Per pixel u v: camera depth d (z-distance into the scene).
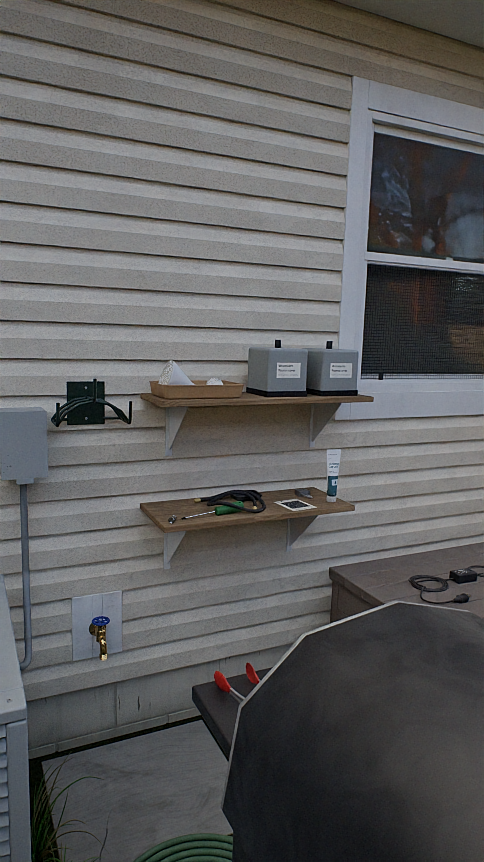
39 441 1.780
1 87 1.693
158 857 1.661
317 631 0.778
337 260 2.240
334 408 2.161
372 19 2.158
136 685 2.184
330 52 2.098
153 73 1.865
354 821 0.558
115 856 1.681
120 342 1.941
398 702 0.632
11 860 1.192
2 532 1.876
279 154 2.076
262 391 2.005
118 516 2.029
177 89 1.895
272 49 2.007
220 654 2.287
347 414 2.362
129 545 2.062
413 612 0.803
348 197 2.214
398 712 0.617
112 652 2.092
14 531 1.891
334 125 2.148
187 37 1.895
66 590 1.992
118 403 1.976
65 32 1.735
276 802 0.652
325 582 2.450
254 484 2.250
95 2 1.757
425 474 2.600
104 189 1.850
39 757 2.064
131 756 2.079
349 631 0.772
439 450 2.610
